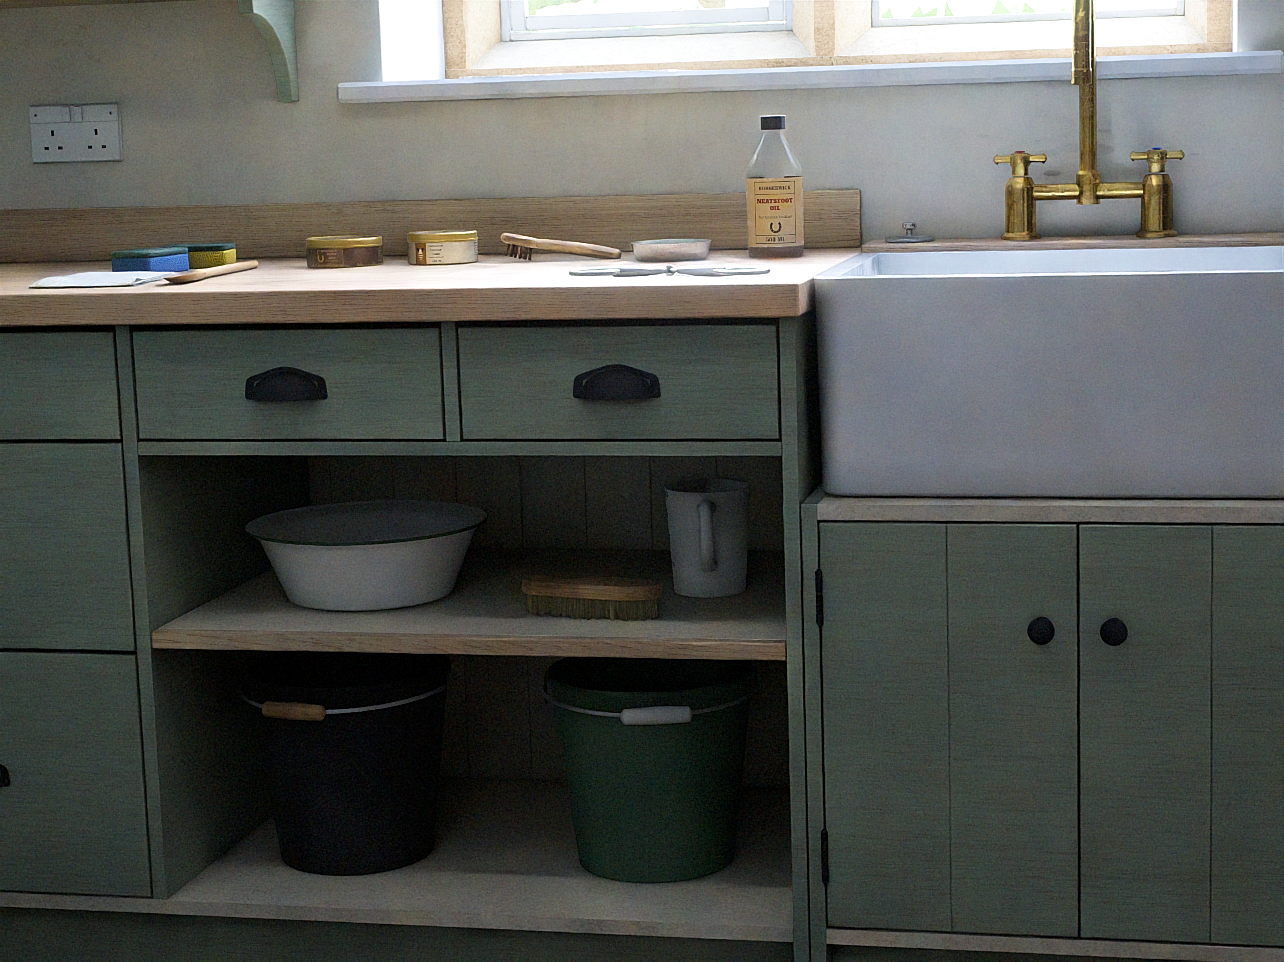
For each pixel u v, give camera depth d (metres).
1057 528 2.758
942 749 2.829
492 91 3.400
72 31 3.558
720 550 3.114
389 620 3.051
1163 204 3.184
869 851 2.868
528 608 3.079
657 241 3.261
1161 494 2.765
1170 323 2.729
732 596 3.131
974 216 3.317
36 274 3.329
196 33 3.517
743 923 2.925
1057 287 2.749
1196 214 3.252
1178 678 2.755
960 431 2.802
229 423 2.957
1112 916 2.817
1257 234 3.191
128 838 3.078
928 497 2.838
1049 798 2.810
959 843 2.843
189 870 3.151
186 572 3.138
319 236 3.503
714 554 3.113
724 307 2.771
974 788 2.828
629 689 3.272
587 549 3.494
